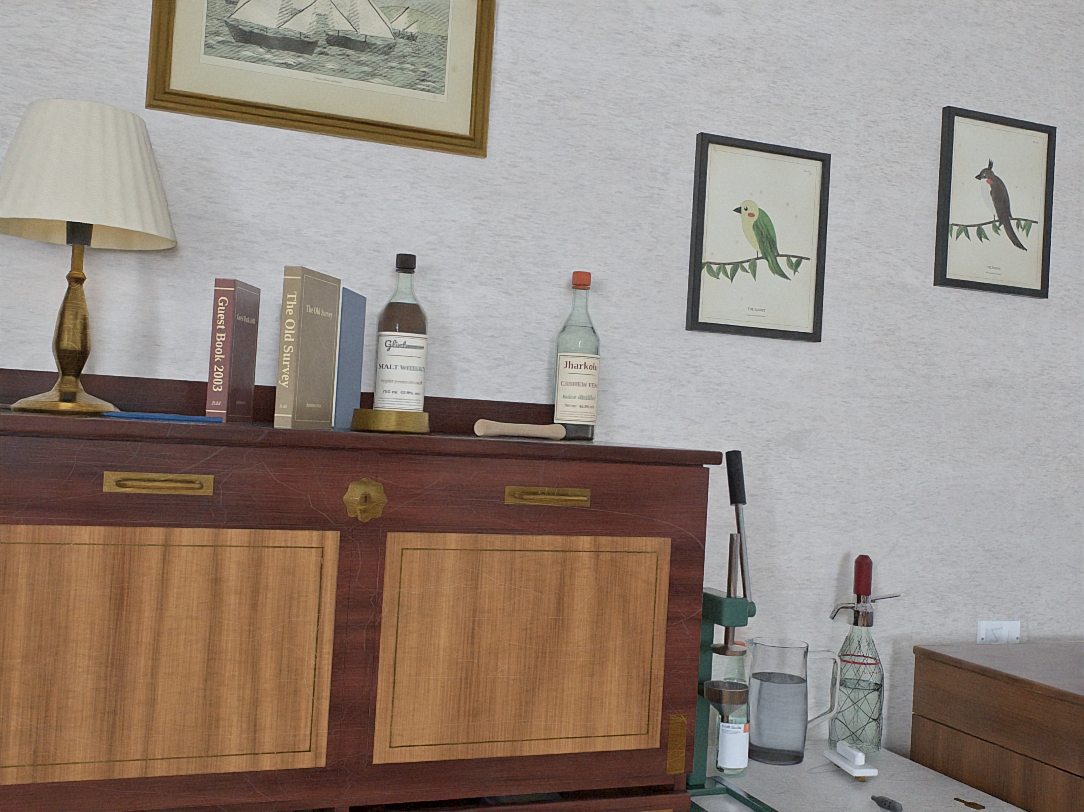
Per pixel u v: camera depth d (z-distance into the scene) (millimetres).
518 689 1544
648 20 2139
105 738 1351
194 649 1389
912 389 2362
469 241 2008
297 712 1434
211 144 1847
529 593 1550
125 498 1364
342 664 1460
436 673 1501
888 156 2341
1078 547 2529
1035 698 1927
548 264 2063
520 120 2044
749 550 2217
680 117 2163
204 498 1397
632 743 1607
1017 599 2464
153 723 1371
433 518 1504
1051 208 2473
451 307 1996
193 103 1820
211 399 1634
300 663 1436
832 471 2289
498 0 2029
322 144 1913
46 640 1328
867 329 2321
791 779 1986
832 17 2291
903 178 2355
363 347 1839
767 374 2233
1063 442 2513
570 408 1958
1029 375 2478
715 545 2189
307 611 1439
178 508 1386
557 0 2071
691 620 1646
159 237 1711
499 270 2029
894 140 2346
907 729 2356
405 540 1486
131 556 1362
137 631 1365
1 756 1310
